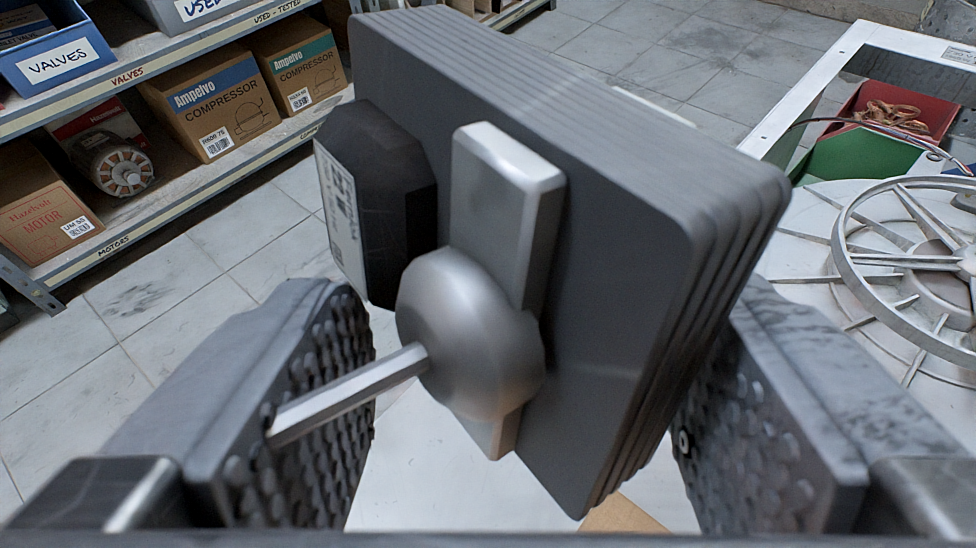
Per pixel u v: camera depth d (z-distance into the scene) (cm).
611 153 5.7
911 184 69.5
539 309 7.0
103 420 123.4
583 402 7.2
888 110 165.1
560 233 6.3
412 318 7.1
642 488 25.8
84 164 145.9
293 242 156.6
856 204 67.8
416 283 7.1
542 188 5.6
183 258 154.9
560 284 6.7
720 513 7.5
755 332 6.7
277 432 6.1
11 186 132.3
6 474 116.7
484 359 6.5
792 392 5.7
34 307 146.6
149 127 177.5
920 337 55.3
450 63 7.4
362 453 9.7
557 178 5.7
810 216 76.8
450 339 6.6
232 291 145.9
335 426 8.3
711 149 6.0
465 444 27.6
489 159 6.0
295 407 6.3
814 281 68.0
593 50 216.1
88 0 151.9
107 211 151.7
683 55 209.5
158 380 129.3
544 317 7.3
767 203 5.4
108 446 5.4
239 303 143.1
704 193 5.2
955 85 88.3
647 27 225.3
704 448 8.1
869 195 68.6
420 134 8.2
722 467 7.2
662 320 5.5
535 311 7.0
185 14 134.3
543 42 222.8
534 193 5.6
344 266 10.3
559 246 6.4
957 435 56.0
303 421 6.3
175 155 166.9
